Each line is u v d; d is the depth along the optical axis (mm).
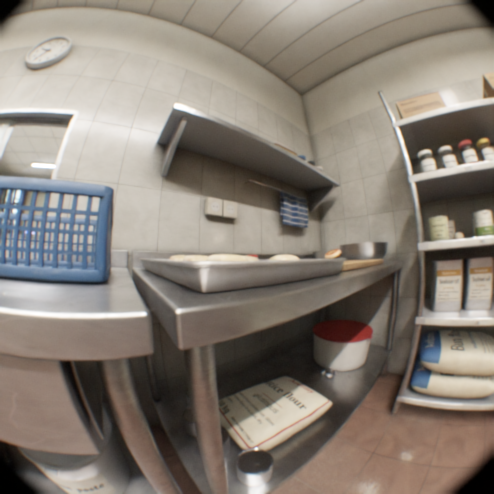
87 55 470
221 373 876
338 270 425
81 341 92
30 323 68
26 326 65
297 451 352
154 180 764
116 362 127
